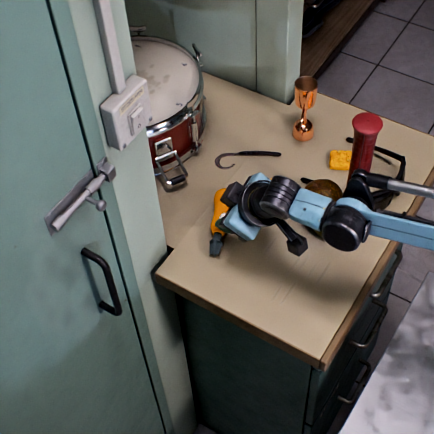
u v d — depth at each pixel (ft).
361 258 3.904
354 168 3.517
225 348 4.639
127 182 3.323
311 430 4.837
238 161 4.395
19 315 2.979
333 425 6.025
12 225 2.687
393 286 6.843
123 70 2.916
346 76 8.734
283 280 3.842
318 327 3.655
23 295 2.944
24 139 2.542
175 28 4.796
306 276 3.850
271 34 4.343
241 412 5.327
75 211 3.027
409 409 3.920
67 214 2.913
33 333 3.134
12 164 2.541
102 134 2.976
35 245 2.872
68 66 2.578
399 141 4.431
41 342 3.226
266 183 3.471
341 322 3.667
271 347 4.238
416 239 3.014
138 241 3.671
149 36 4.550
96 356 3.781
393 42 9.096
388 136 4.463
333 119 4.579
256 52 4.530
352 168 3.531
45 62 2.469
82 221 3.108
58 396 3.588
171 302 4.404
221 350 4.701
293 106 4.672
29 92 2.461
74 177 2.915
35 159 2.644
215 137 4.533
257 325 3.680
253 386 4.830
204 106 4.716
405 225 2.986
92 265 3.344
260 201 3.225
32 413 3.424
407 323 4.251
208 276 3.882
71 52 2.559
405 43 9.071
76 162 2.884
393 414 3.908
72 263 3.180
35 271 2.949
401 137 4.452
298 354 3.623
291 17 4.205
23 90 2.430
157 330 4.393
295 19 4.270
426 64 8.802
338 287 3.797
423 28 9.243
